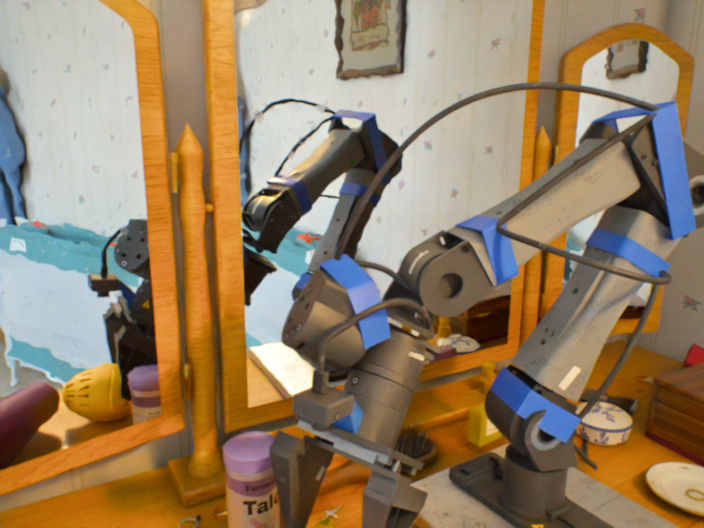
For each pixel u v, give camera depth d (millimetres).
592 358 571
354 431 491
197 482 673
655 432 799
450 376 994
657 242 559
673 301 1139
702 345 1100
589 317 562
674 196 536
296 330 495
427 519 614
